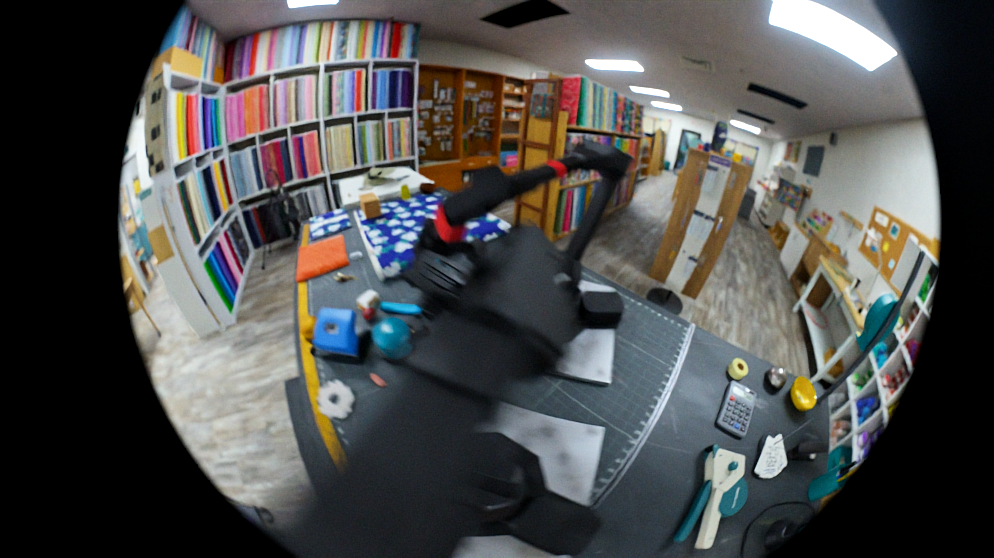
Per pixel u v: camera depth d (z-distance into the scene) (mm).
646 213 4062
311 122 1983
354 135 2519
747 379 362
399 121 2711
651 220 3773
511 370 77
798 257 2035
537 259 158
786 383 291
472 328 93
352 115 2390
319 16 1187
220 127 811
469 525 76
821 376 566
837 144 1372
